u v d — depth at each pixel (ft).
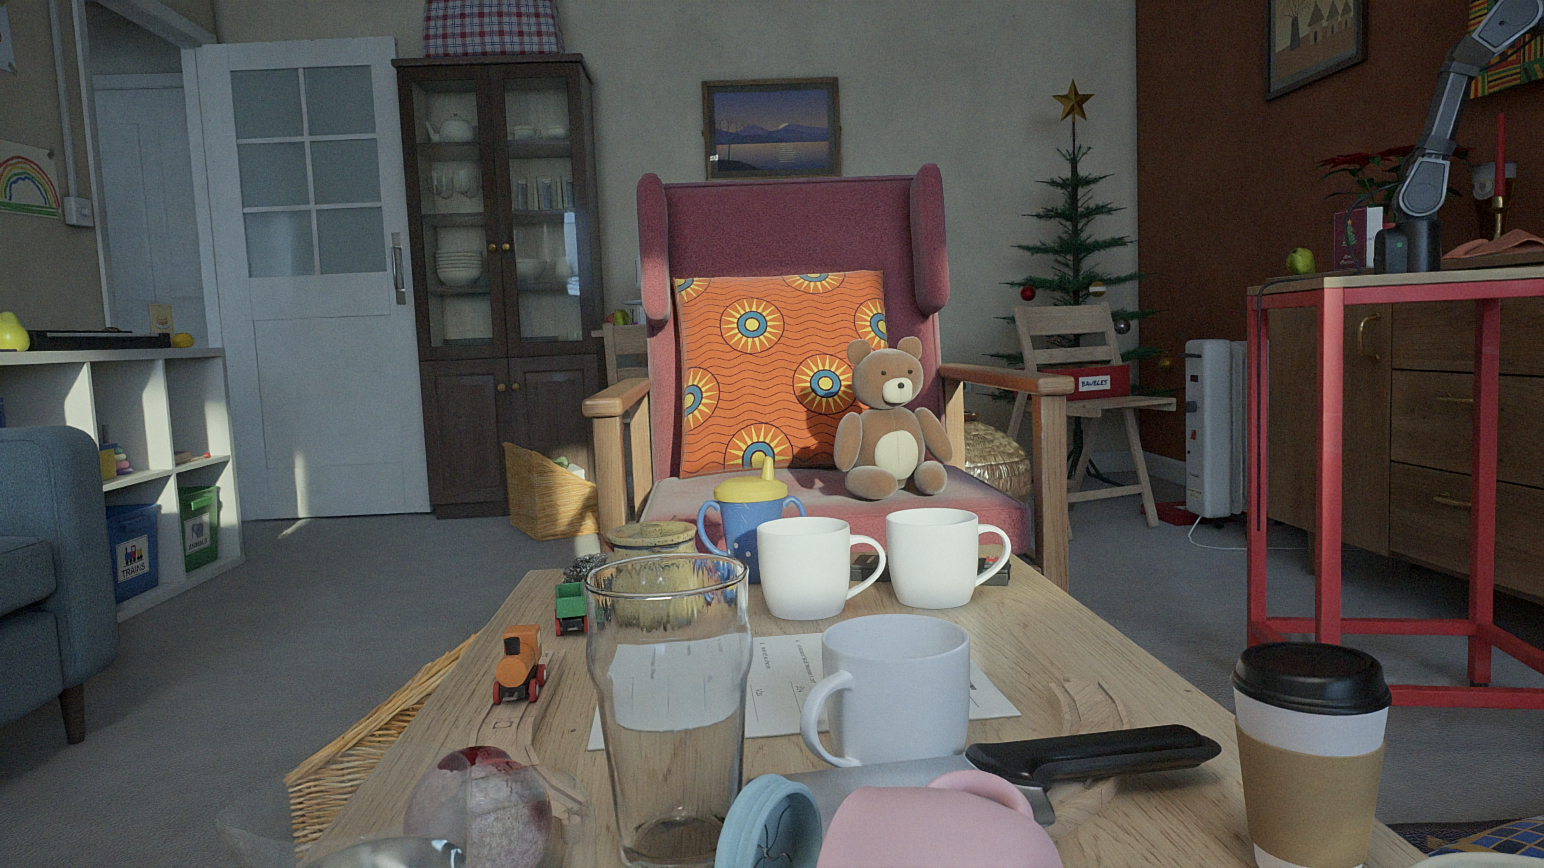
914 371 4.969
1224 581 8.423
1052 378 4.731
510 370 12.868
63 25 10.225
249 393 13.433
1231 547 9.632
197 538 10.288
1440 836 4.180
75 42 10.408
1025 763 1.725
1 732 6.191
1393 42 8.915
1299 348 8.154
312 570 10.420
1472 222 8.096
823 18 13.894
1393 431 7.068
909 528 3.016
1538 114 7.406
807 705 1.789
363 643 7.736
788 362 6.101
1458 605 7.467
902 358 4.974
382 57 13.028
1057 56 14.125
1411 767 4.886
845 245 6.746
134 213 15.170
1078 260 12.808
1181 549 9.641
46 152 9.852
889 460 4.980
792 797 1.476
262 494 13.562
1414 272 5.015
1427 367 6.699
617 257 14.030
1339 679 1.399
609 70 13.793
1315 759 1.410
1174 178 13.207
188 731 6.069
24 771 5.579
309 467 13.530
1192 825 1.687
